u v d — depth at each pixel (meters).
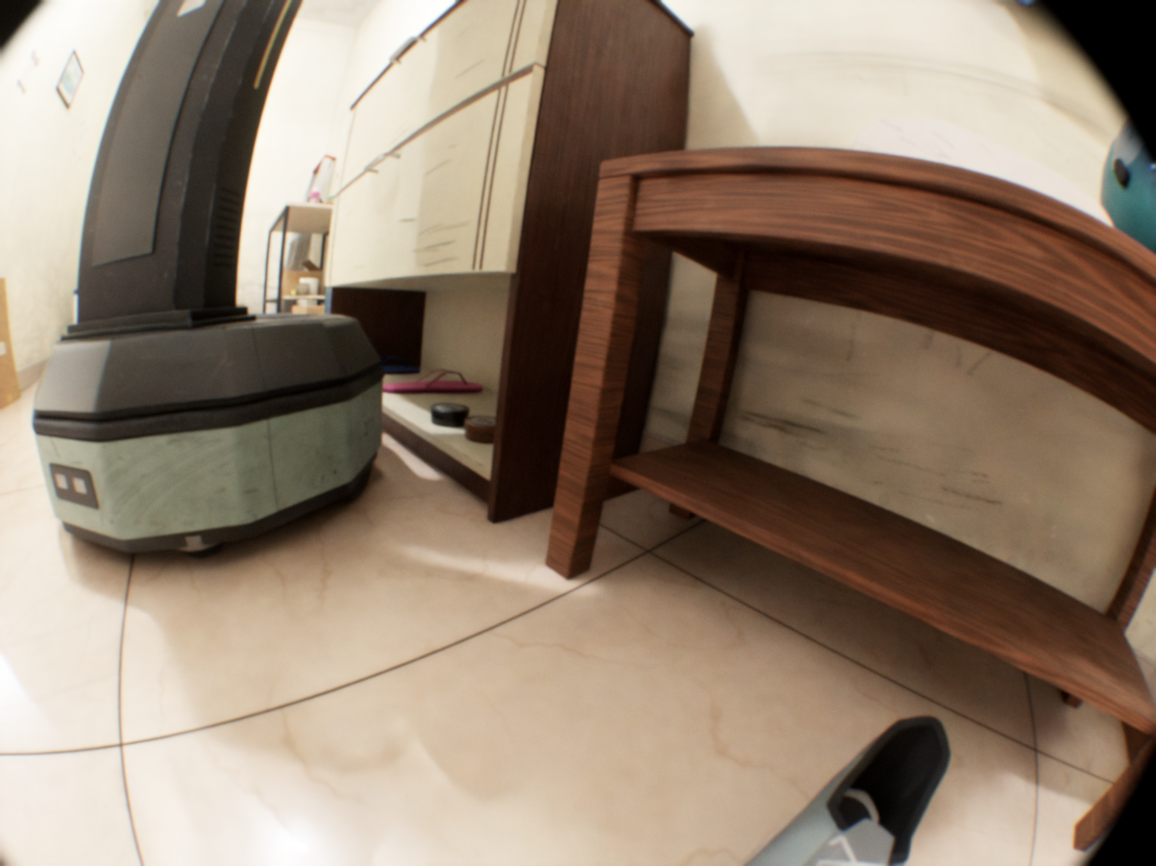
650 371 0.697
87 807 0.078
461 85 0.458
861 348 0.453
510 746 0.253
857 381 0.466
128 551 0.290
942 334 0.360
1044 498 0.261
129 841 0.081
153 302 0.298
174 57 0.181
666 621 0.408
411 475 0.685
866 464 0.471
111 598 0.263
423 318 1.288
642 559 0.523
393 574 0.428
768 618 0.417
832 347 0.485
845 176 0.196
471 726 0.266
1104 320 0.070
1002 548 0.315
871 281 0.389
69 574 0.257
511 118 0.395
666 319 0.684
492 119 0.420
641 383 0.690
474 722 0.270
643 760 0.248
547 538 0.549
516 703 0.293
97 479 0.251
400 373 1.167
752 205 0.256
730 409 0.624
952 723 0.225
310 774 0.196
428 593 0.408
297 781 0.187
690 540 0.584
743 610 0.431
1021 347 0.249
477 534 0.535
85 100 0.619
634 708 0.297
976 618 0.194
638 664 0.346
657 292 0.640
